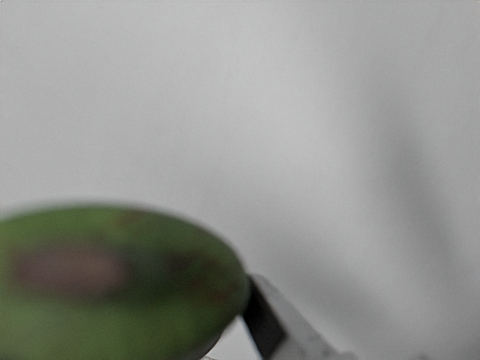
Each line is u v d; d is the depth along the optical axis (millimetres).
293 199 305
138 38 192
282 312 54
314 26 228
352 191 330
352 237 369
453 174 380
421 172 356
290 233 328
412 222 399
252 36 216
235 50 217
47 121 197
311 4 220
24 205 217
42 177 212
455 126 338
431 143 338
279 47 227
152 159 234
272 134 260
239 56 219
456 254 487
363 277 422
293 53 233
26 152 201
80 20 178
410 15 252
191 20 198
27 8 167
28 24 171
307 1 218
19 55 176
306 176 297
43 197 219
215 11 200
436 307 560
